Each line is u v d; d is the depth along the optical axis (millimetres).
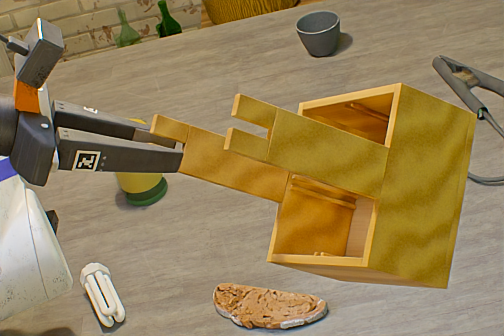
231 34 2067
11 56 3350
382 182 774
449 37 1859
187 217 1605
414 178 791
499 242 1386
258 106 720
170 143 859
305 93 1818
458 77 1700
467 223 1435
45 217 1339
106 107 1947
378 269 767
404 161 787
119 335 1418
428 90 1733
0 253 1235
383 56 1858
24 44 753
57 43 748
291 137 733
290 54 1944
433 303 1324
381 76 1805
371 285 1381
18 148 767
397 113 786
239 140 710
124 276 1522
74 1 3232
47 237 1251
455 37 1854
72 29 3297
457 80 1688
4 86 2128
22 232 1244
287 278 1434
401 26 1933
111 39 3329
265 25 2064
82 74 2083
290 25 2039
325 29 1934
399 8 1992
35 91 769
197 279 1478
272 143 724
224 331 1377
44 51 743
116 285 1509
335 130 754
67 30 3299
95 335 1429
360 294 1372
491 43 1809
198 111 1854
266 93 1849
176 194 1662
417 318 1309
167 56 2056
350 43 1925
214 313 1411
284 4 2859
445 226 805
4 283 1239
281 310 1361
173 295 1462
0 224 1242
